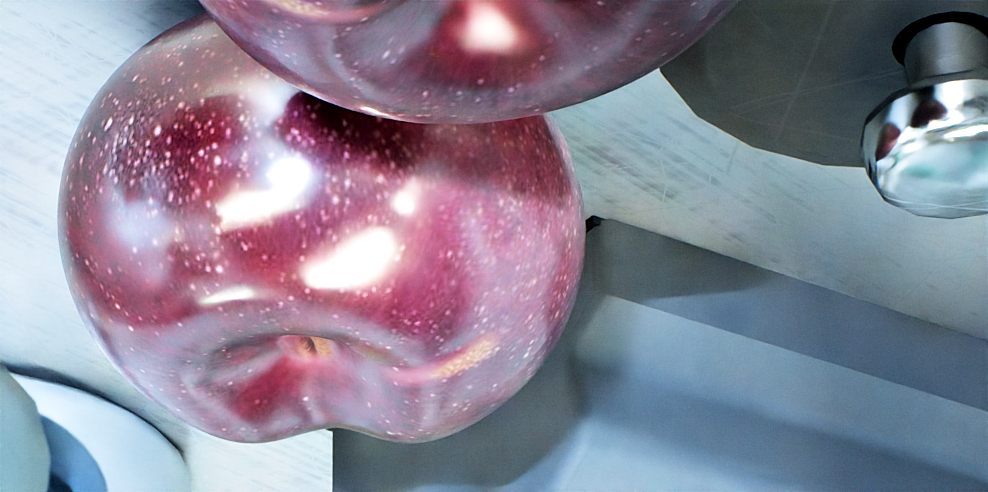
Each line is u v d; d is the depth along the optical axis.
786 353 0.342
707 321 0.336
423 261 0.265
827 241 0.339
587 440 0.327
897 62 0.285
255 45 0.227
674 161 0.322
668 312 0.334
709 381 0.342
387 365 0.277
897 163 0.272
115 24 0.299
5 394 0.064
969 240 0.337
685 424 0.336
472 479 0.349
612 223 0.335
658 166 0.323
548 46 0.227
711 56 0.287
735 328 0.338
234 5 0.222
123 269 0.274
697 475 0.334
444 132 0.264
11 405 0.063
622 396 0.333
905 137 0.269
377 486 0.373
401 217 0.262
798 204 0.331
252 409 0.291
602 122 0.315
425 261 0.265
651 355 0.337
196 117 0.266
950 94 0.267
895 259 0.342
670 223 0.336
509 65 0.228
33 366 0.378
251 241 0.264
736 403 0.344
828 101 0.294
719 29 0.282
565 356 0.334
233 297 0.268
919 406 0.353
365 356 0.278
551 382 0.336
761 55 0.286
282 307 0.267
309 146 0.262
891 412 0.352
